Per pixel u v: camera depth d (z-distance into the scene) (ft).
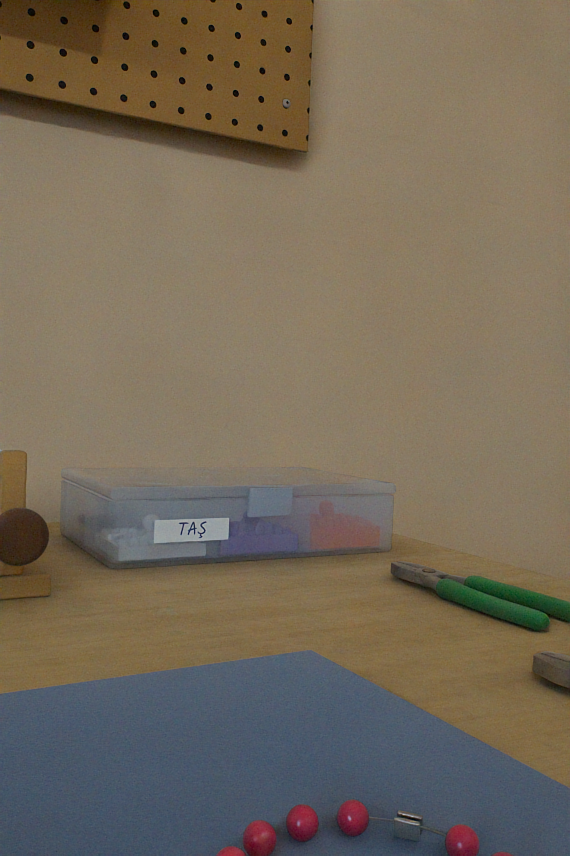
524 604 1.397
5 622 1.202
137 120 2.297
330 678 0.973
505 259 2.965
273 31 2.404
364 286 2.682
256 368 2.509
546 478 3.113
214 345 2.439
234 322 2.467
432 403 2.838
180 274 2.378
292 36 2.435
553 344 3.099
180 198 2.367
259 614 1.303
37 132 2.170
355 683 0.959
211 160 2.407
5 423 2.165
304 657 1.050
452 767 0.744
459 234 2.860
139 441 2.342
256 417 2.516
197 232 2.397
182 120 2.284
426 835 0.624
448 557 1.868
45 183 2.186
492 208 2.925
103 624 1.212
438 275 2.824
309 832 0.599
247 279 2.481
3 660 1.032
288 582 1.543
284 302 2.544
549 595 1.519
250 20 2.368
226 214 2.438
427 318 2.810
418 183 2.766
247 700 0.891
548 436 3.108
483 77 2.878
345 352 2.659
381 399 2.735
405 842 0.613
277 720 0.838
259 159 2.481
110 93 2.185
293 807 0.612
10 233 2.149
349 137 2.629
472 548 2.954
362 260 2.674
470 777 0.725
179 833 0.613
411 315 2.778
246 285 2.480
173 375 2.382
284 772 0.721
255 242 2.488
